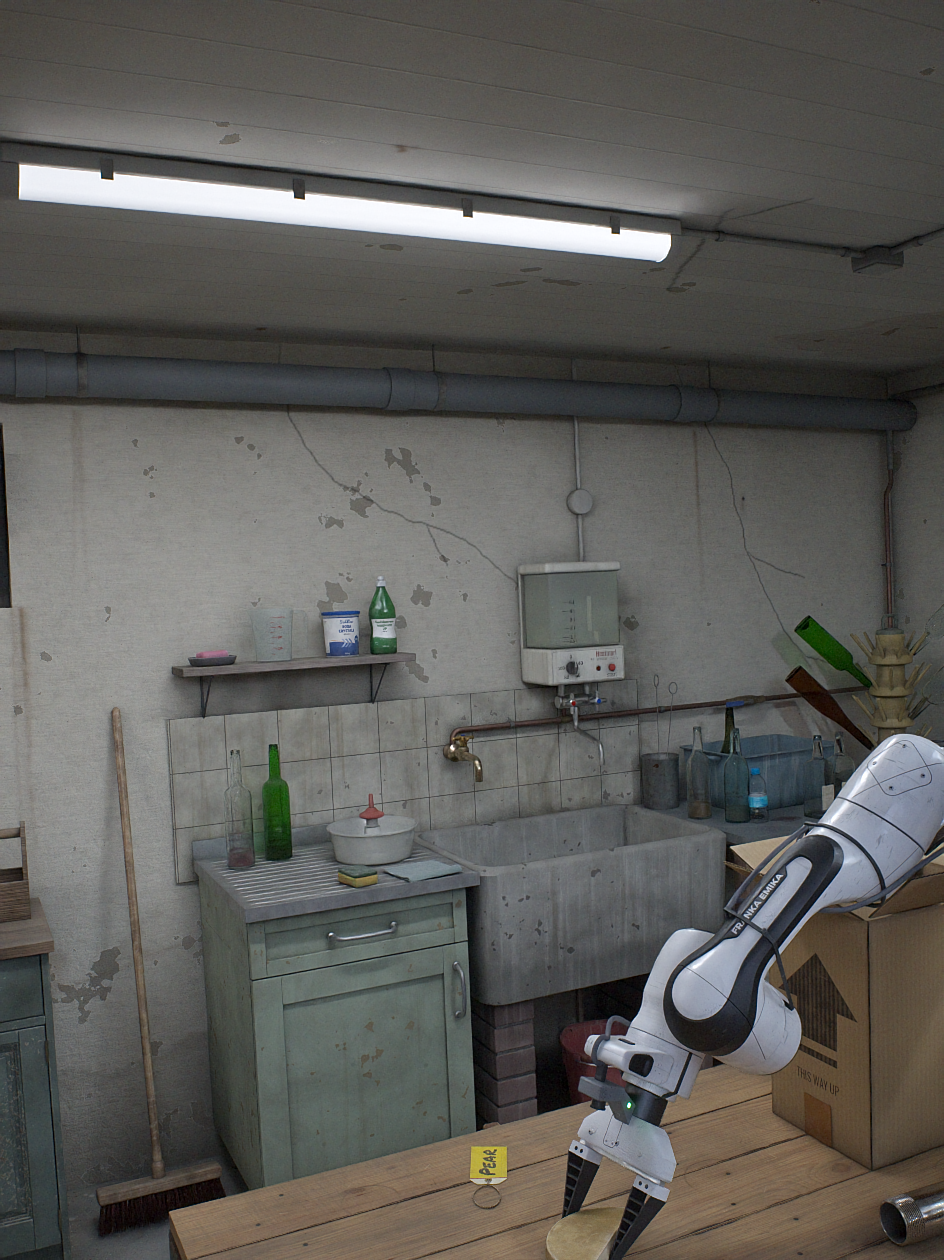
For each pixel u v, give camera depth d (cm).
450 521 345.7
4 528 300.4
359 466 332.8
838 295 292.5
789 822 336.7
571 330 322.0
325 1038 271.9
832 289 286.0
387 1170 139.1
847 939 135.1
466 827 341.9
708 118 175.7
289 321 296.7
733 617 392.5
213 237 224.1
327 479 328.7
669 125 178.0
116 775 304.5
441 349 340.3
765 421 383.5
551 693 360.6
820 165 197.8
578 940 299.3
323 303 279.9
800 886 115.9
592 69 157.1
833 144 188.1
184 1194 285.2
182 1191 286.8
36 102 158.9
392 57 151.0
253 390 305.5
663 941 311.3
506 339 330.3
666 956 127.4
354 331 311.6
